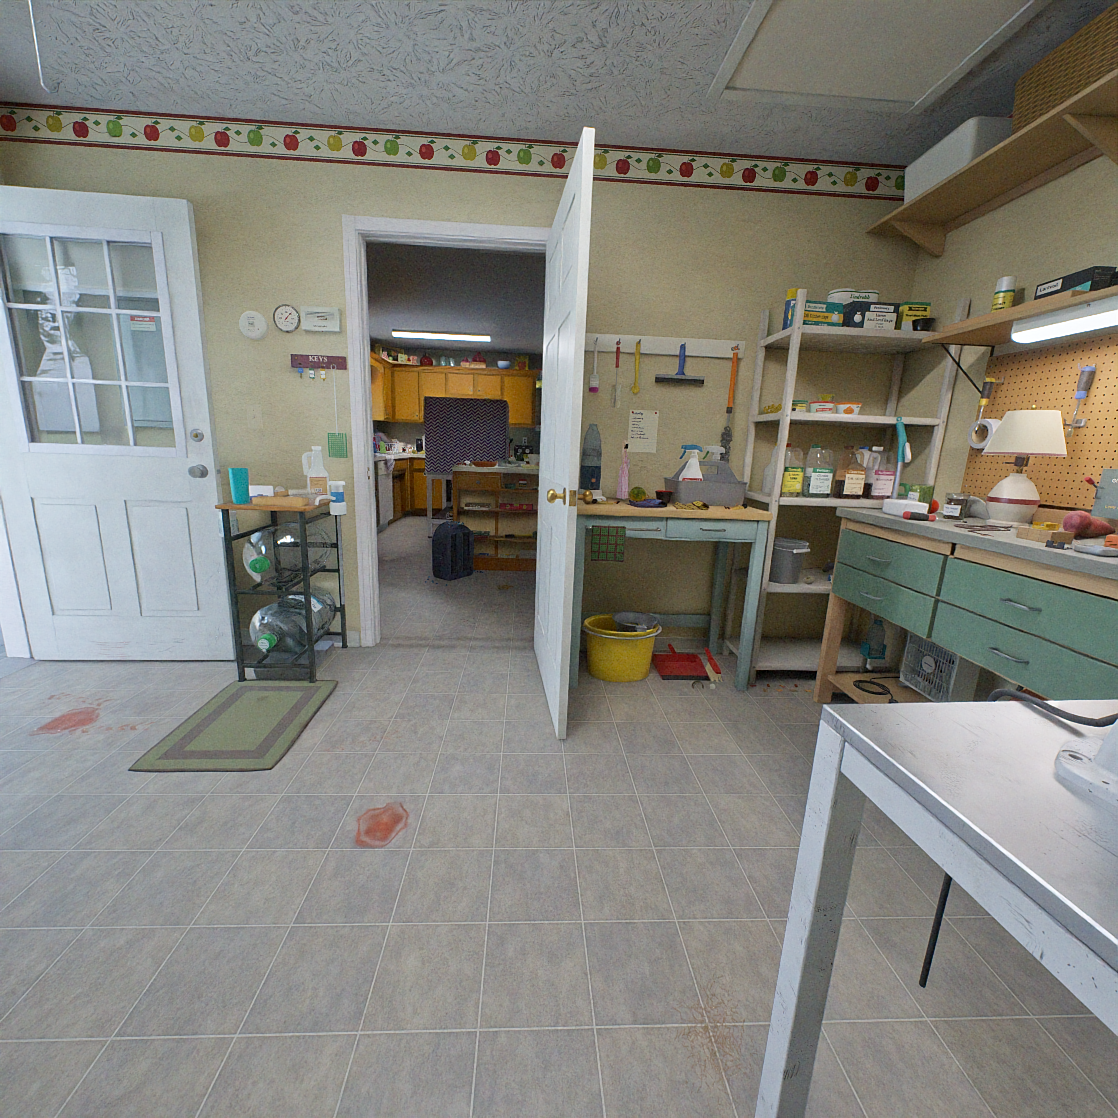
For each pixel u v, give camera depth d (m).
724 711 2.246
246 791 1.628
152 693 2.212
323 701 2.189
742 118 2.130
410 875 1.337
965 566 1.559
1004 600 1.394
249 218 2.339
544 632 2.380
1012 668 1.400
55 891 1.252
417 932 1.183
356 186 2.332
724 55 1.796
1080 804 0.370
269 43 1.821
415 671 2.520
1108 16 1.438
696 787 1.731
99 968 1.078
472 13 1.661
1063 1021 1.047
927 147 2.280
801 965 0.533
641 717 2.169
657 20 1.660
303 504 2.224
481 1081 0.912
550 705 2.156
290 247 2.373
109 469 2.297
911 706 0.507
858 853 1.470
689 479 2.444
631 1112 0.877
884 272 2.519
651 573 2.798
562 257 1.934
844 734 0.473
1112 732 0.392
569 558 1.809
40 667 2.411
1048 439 1.627
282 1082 0.899
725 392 2.608
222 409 2.512
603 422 2.612
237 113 2.226
